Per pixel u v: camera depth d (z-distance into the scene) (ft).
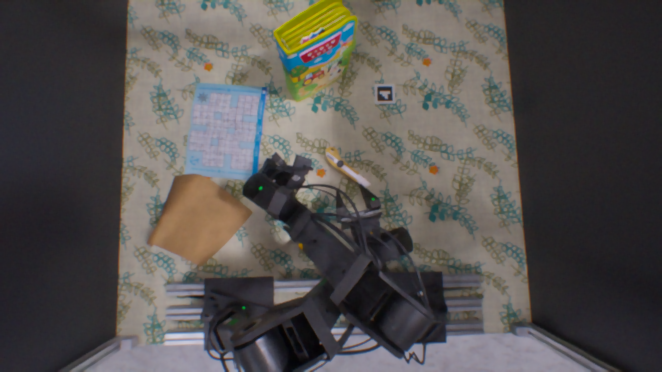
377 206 2.157
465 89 2.685
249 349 1.187
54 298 1.906
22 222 1.716
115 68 2.535
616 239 1.754
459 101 2.674
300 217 1.731
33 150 1.793
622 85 1.696
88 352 2.160
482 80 2.694
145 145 2.612
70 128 2.063
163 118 2.636
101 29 2.383
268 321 1.224
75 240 2.080
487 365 5.120
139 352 5.090
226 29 2.718
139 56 2.687
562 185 2.138
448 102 2.672
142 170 2.592
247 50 2.701
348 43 2.166
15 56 1.701
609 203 1.791
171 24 2.717
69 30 2.076
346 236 1.392
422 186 2.600
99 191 2.316
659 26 1.505
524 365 5.125
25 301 1.721
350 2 2.752
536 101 2.373
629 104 1.660
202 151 2.580
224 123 2.603
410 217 2.574
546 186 2.291
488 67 2.706
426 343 1.909
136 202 2.566
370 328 1.204
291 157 2.614
